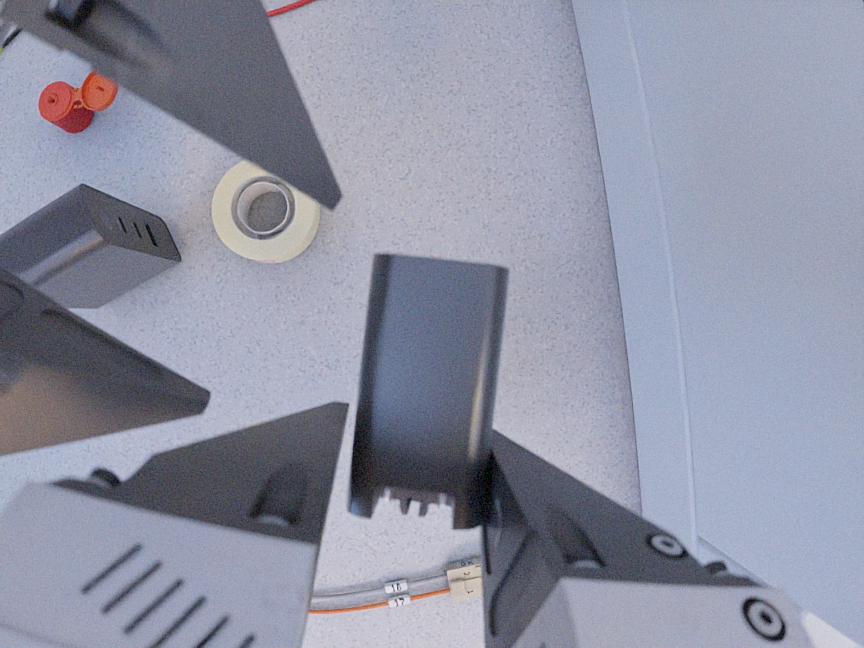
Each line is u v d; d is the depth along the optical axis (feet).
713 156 0.604
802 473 0.512
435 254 0.912
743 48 0.510
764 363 0.564
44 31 0.189
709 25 0.558
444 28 0.911
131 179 0.861
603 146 0.909
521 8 0.924
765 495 0.579
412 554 0.912
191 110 0.248
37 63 0.838
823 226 0.449
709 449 0.698
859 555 0.430
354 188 0.898
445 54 0.911
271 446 0.305
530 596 0.252
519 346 0.927
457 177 0.915
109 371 0.312
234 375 0.881
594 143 0.938
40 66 0.839
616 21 0.775
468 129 0.916
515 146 0.924
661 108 0.701
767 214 0.526
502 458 0.371
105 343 0.338
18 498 0.184
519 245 0.926
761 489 0.586
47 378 0.279
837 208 0.428
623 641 0.198
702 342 0.690
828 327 0.459
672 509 0.822
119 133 0.857
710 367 0.677
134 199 0.862
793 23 0.432
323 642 0.898
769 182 0.515
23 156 0.839
